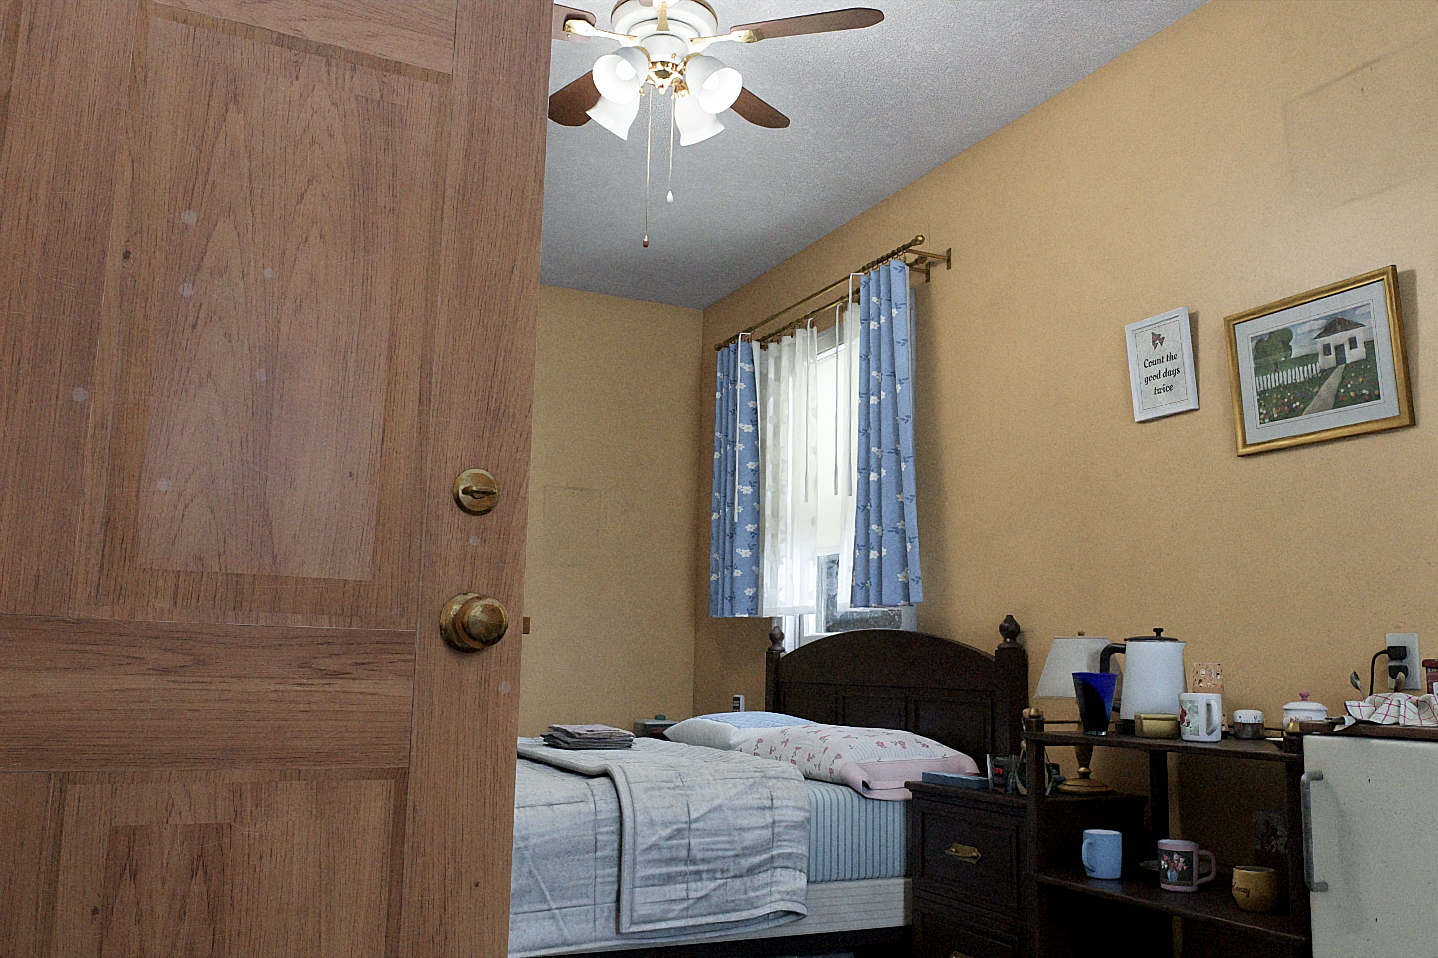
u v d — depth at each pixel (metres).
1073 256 3.403
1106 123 3.326
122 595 1.117
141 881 1.087
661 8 2.706
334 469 1.217
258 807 1.145
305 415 1.211
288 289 1.219
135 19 1.181
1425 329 2.415
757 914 2.931
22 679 1.063
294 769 1.162
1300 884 2.043
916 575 3.652
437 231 1.304
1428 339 2.408
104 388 1.131
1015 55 3.315
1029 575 3.454
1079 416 3.323
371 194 1.272
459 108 1.331
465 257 1.311
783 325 4.988
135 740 1.100
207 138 1.200
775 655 4.664
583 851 2.828
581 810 2.840
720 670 5.238
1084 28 3.165
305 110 1.251
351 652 1.201
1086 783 2.917
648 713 5.369
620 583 5.394
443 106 1.327
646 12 2.775
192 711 1.125
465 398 1.291
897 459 3.833
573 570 5.305
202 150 1.196
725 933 2.947
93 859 1.074
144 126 1.180
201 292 1.179
